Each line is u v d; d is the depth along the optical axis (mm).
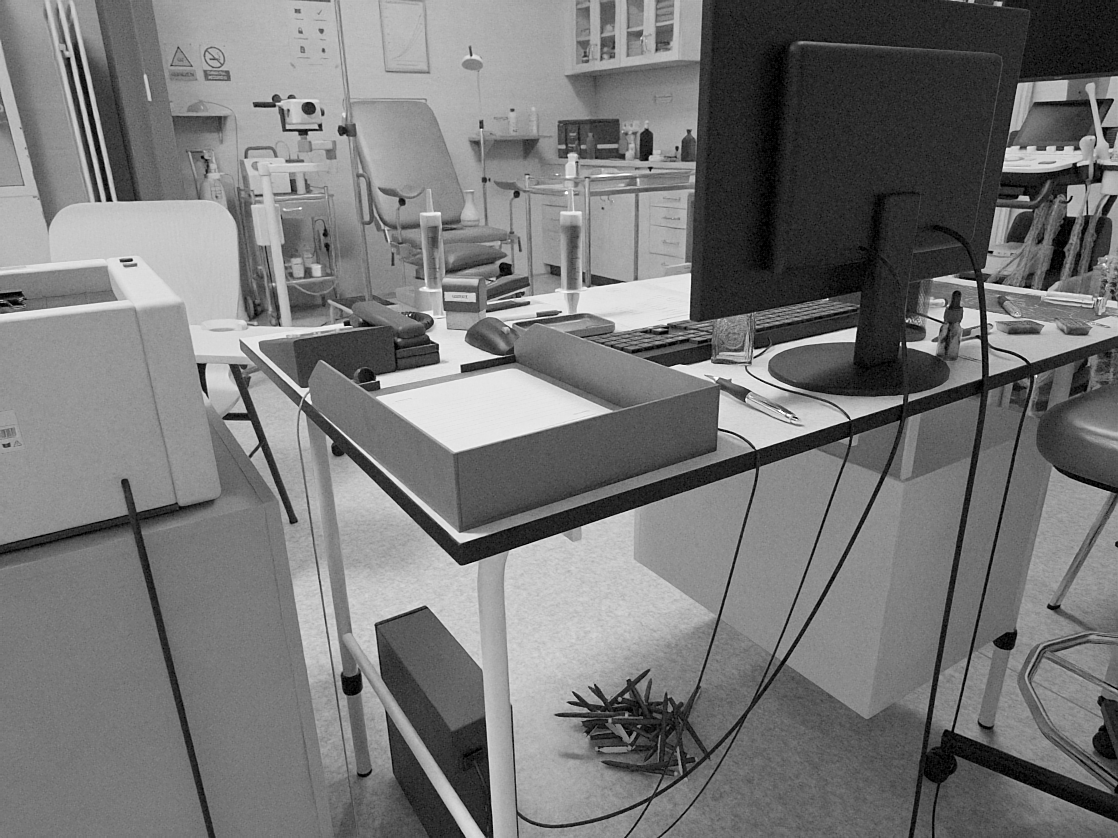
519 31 5571
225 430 1019
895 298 843
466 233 4234
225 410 1873
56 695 757
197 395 768
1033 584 1921
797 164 719
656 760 1407
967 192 879
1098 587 1903
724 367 916
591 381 814
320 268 4846
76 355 701
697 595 1474
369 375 871
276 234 3538
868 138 761
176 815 865
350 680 1302
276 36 4734
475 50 5435
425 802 1226
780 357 919
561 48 5788
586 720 1440
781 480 1225
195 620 812
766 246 764
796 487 1201
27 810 774
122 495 757
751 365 922
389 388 854
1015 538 1282
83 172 4078
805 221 747
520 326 1105
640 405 611
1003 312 1152
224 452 947
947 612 959
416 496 604
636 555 1624
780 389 835
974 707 1519
